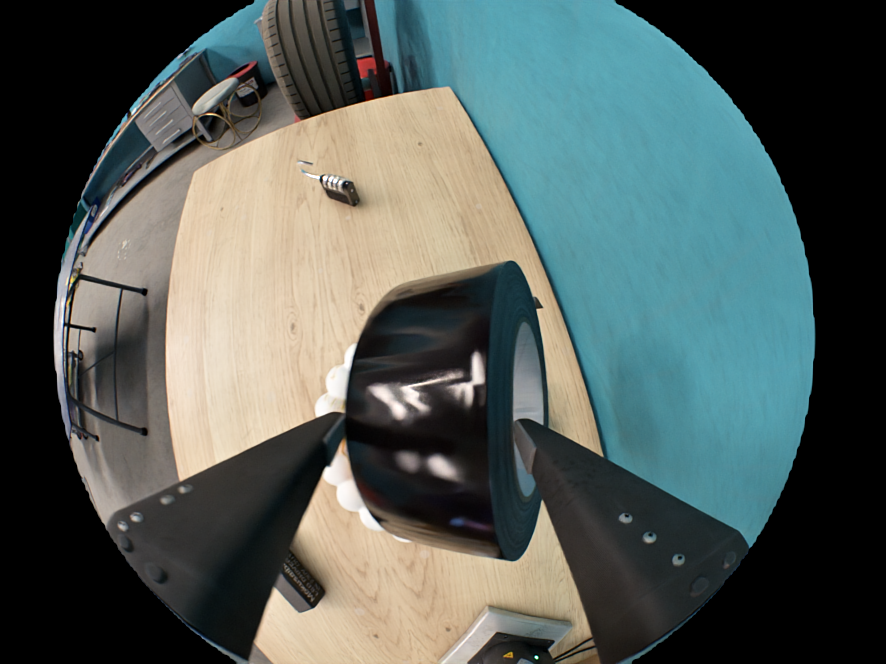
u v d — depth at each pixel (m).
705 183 0.112
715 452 0.143
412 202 0.400
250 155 0.452
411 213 0.396
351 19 1.430
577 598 0.260
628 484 0.053
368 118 0.457
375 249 0.383
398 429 0.080
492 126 0.395
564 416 0.323
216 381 0.345
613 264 0.240
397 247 0.383
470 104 0.444
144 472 1.031
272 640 0.239
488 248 0.378
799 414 0.053
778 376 0.083
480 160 0.419
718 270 0.126
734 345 0.123
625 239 0.213
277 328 0.360
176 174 1.567
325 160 0.432
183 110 1.165
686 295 0.161
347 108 0.470
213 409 0.336
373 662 0.238
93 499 0.857
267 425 0.330
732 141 0.072
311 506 0.305
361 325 0.358
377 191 0.408
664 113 0.116
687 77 0.072
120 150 1.254
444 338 0.083
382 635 0.256
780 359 0.081
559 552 0.282
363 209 0.401
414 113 0.456
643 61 0.099
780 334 0.080
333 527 0.298
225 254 0.394
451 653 0.233
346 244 0.387
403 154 0.427
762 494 0.078
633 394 0.251
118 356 1.206
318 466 0.069
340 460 0.285
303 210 0.406
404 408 0.080
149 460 1.051
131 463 1.039
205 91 1.365
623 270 0.228
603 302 0.273
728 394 0.131
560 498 0.057
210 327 0.365
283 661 0.221
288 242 0.392
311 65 0.473
